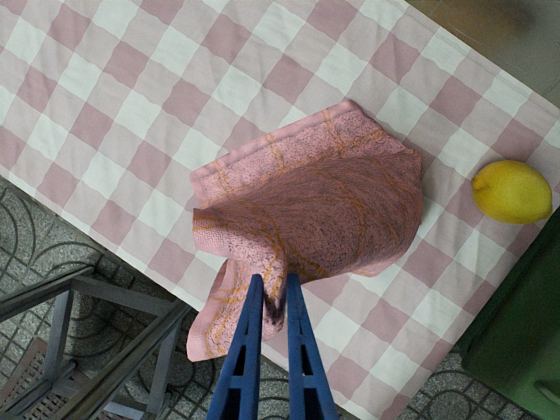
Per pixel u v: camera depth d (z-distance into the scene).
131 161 0.366
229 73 0.351
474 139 0.338
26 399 1.028
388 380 0.363
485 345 0.570
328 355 0.367
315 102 0.347
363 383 0.366
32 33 0.363
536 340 0.562
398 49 0.336
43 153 0.373
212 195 0.352
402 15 0.334
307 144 0.347
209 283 0.371
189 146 0.360
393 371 0.362
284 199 0.202
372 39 0.338
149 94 0.359
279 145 0.349
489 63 0.331
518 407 1.158
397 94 0.340
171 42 0.353
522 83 0.330
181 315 1.089
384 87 0.341
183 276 0.371
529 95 0.330
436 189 0.345
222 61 0.351
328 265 0.158
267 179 0.351
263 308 0.136
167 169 0.364
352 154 0.339
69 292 1.100
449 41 0.332
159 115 0.360
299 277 0.145
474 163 0.340
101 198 0.372
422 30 0.333
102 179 0.371
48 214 1.231
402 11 0.333
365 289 0.359
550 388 0.567
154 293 1.224
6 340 1.287
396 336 0.360
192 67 0.353
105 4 0.355
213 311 0.152
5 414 0.551
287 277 0.133
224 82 0.352
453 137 0.339
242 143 0.356
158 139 0.362
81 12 0.357
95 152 0.369
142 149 0.365
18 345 1.285
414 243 0.351
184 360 1.237
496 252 0.343
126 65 0.358
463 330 0.353
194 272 0.371
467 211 0.344
